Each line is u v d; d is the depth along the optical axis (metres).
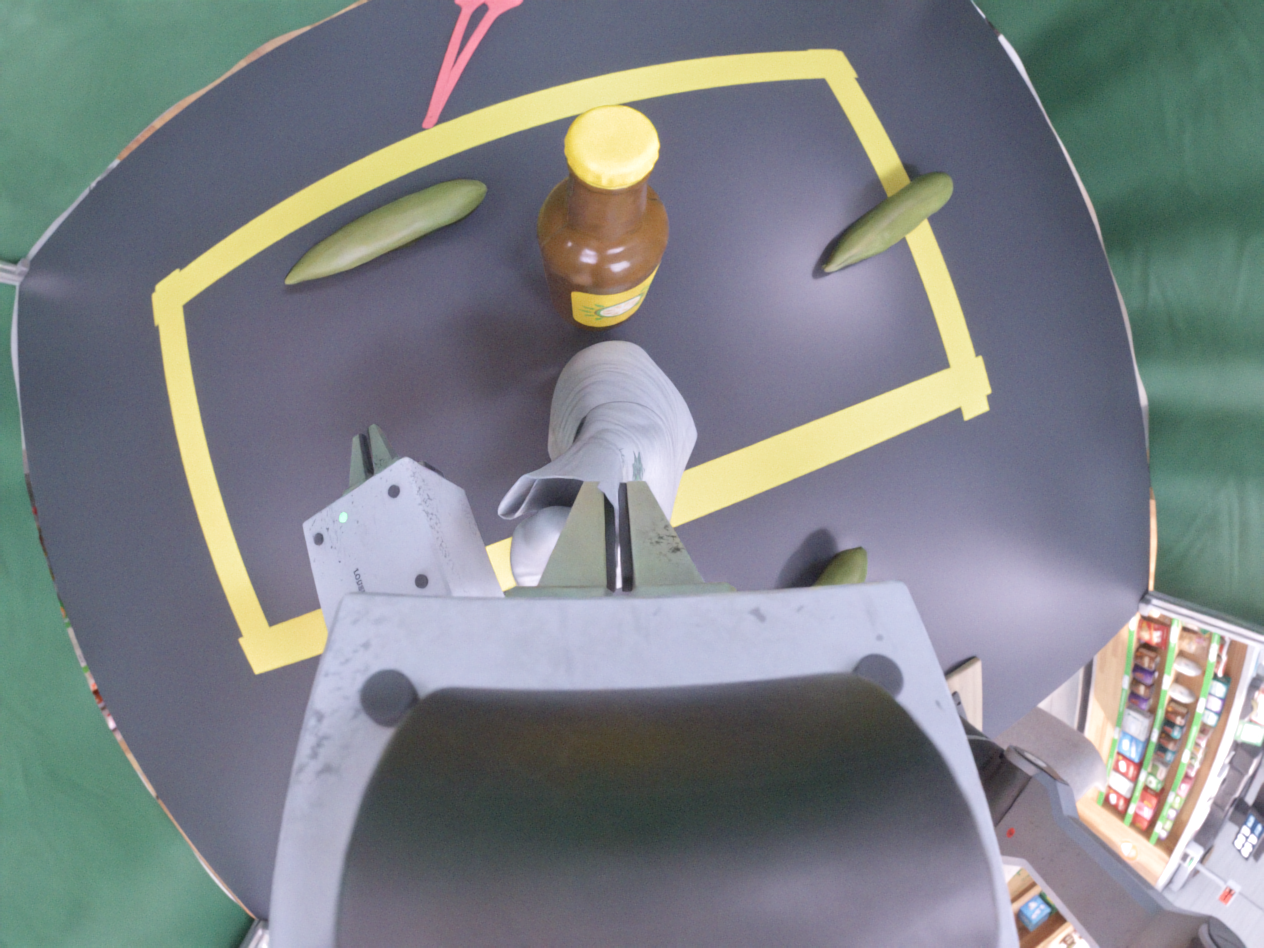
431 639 0.050
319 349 0.341
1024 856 0.218
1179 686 0.945
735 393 0.371
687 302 0.362
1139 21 0.150
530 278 0.351
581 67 0.334
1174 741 0.918
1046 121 0.372
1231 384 0.263
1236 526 0.285
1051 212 0.382
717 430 0.372
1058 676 0.437
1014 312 0.387
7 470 0.275
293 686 0.362
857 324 0.374
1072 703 1.535
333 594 0.204
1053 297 0.390
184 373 0.328
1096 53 0.240
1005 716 0.432
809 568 0.389
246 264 0.326
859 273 0.370
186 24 0.196
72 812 0.218
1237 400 0.261
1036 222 0.381
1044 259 0.386
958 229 0.374
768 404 0.374
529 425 0.361
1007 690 0.427
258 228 0.323
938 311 0.379
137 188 0.297
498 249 0.346
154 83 0.238
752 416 0.373
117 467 0.327
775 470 0.379
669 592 0.081
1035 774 0.263
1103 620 0.438
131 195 0.296
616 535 0.100
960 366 0.385
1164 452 0.397
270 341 0.336
